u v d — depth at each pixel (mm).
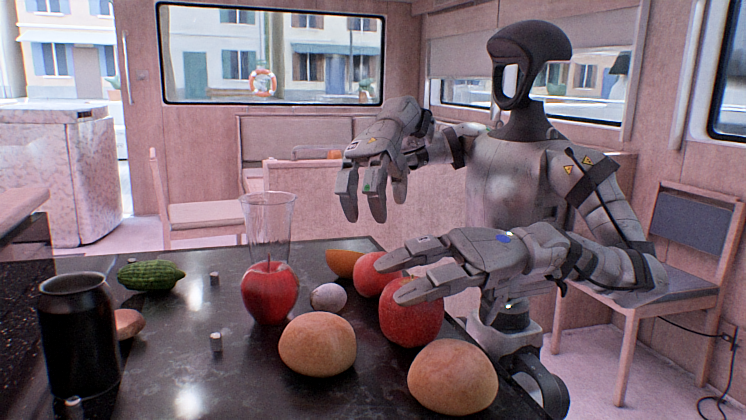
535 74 822
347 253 780
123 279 727
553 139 837
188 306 705
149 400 500
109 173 3835
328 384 534
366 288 705
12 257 705
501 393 527
